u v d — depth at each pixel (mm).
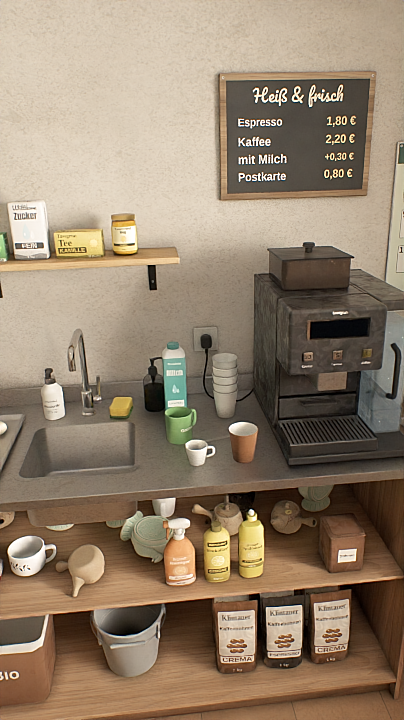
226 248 1790
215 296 1843
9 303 1777
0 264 1545
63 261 1565
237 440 1462
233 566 1703
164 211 1728
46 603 1580
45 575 1687
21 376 1868
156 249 1726
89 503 1378
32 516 1501
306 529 1861
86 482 1426
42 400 1763
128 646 1701
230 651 1753
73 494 1377
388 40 1625
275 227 1784
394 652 1763
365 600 1996
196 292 1831
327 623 1762
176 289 1820
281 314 1430
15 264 1543
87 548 1642
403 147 1730
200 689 1742
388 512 1742
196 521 1918
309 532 1846
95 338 1849
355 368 1415
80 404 1882
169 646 1898
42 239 1580
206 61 1593
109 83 1586
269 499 2029
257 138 1667
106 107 1607
